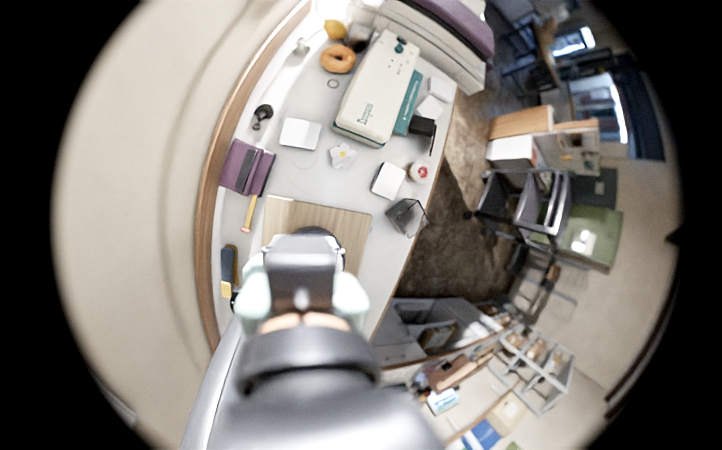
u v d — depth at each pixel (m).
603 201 1.112
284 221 0.377
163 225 0.160
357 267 0.464
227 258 0.323
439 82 0.405
